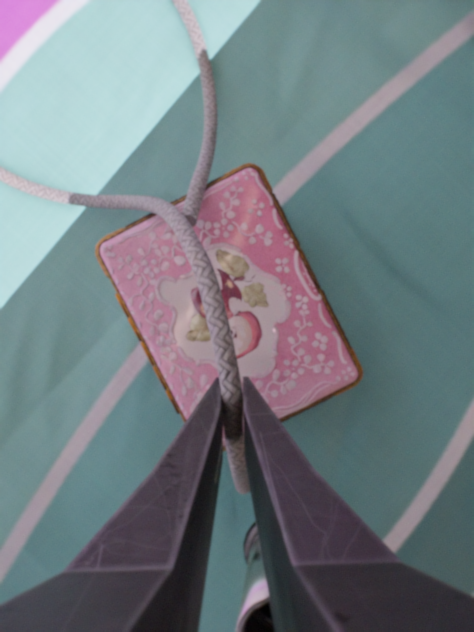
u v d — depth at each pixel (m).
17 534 0.191
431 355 0.184
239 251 0.144
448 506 0.187
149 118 0.181
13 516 0.191
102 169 0.183
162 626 0.059
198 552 0.083
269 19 0.179
